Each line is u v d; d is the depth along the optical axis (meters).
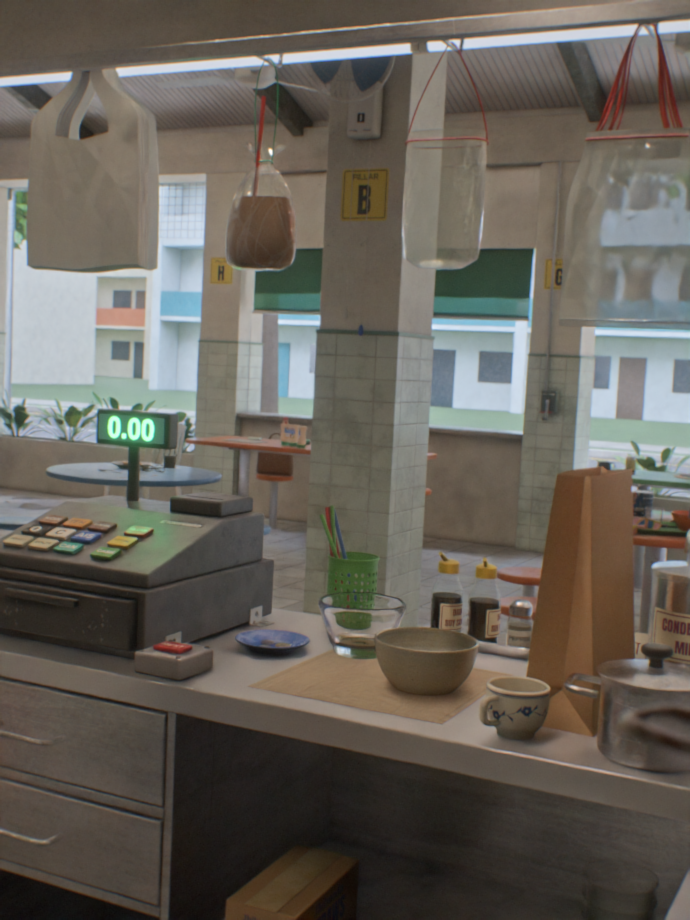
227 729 1.744
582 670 1.485
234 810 1.783
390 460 5.177
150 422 2.072
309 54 2.311
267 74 6.616
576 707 1.493
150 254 1.645
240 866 1.814
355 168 5.184
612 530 1.539
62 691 1.707
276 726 1.543
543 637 1.509
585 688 1.397
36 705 1.721
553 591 1.506
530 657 1.510
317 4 2.232
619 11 1.264
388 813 2.041
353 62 4.979
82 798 1.706
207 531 1.883
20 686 1.733
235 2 2.312
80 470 5.949
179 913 1.666
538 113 8.861
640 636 1.792
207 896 1.732
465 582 7.466
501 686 1.494
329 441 5.307
